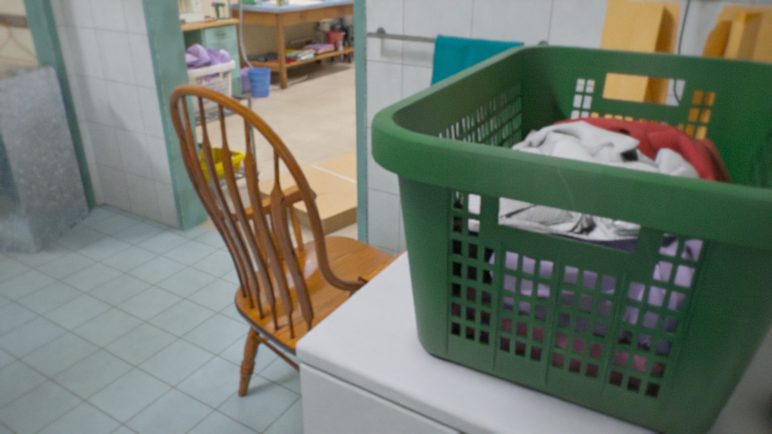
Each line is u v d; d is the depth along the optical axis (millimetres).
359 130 2203
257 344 1829
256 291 1563
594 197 385
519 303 488
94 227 3089
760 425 497
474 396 527
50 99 2855
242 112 1167
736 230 351
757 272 381
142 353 2137
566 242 434
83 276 2632
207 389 1965
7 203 2716
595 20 1635
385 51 2027
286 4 5923
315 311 1637
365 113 2161
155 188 3060
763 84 737
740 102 762
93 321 2318
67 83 3026
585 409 513
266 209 1791
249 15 5947
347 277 1778
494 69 734
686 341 427
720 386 441
